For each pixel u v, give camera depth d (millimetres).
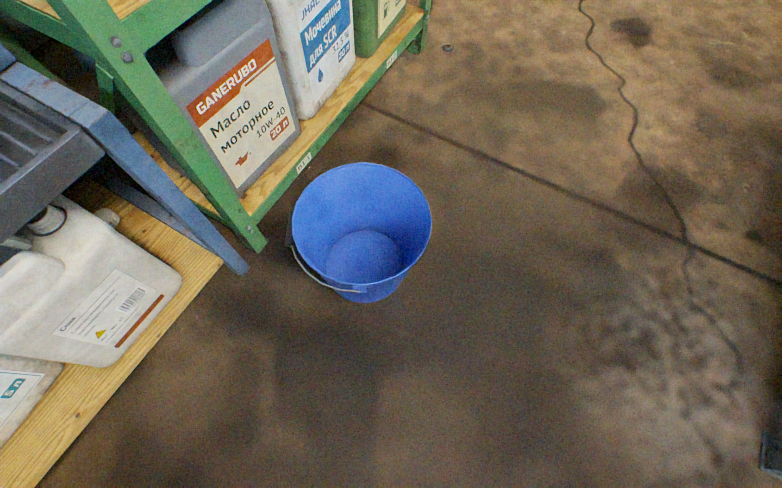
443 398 802
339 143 1123
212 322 878
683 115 1171
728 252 956
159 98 499
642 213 1010
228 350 849
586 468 743
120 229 841
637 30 1359
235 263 864
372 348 850
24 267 474
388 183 800
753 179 1059
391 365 833
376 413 789
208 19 573
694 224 994
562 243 969
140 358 723
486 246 966
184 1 470
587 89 1223
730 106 1187
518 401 799
